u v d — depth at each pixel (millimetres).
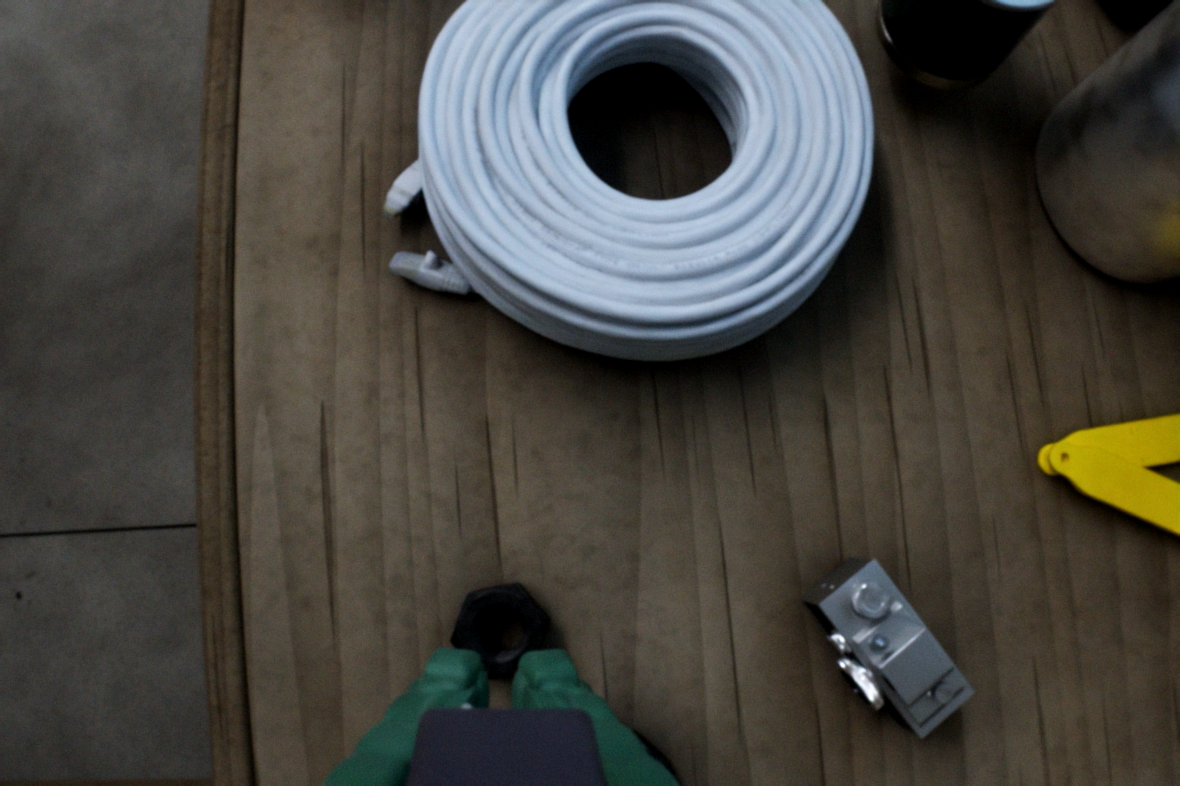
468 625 305
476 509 331
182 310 1232
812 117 307
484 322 345
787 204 300
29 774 1098
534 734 145
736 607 328
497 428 337
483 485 333
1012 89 375
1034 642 329
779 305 299
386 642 321
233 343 344
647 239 294
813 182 300
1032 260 359
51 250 1242
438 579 326
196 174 1272
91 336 1219
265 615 321
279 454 332
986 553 335
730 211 300
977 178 365
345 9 369
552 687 242
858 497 338
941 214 361
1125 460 333
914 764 319
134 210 1258
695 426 340
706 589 329
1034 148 369
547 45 307
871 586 295
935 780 318
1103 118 307
